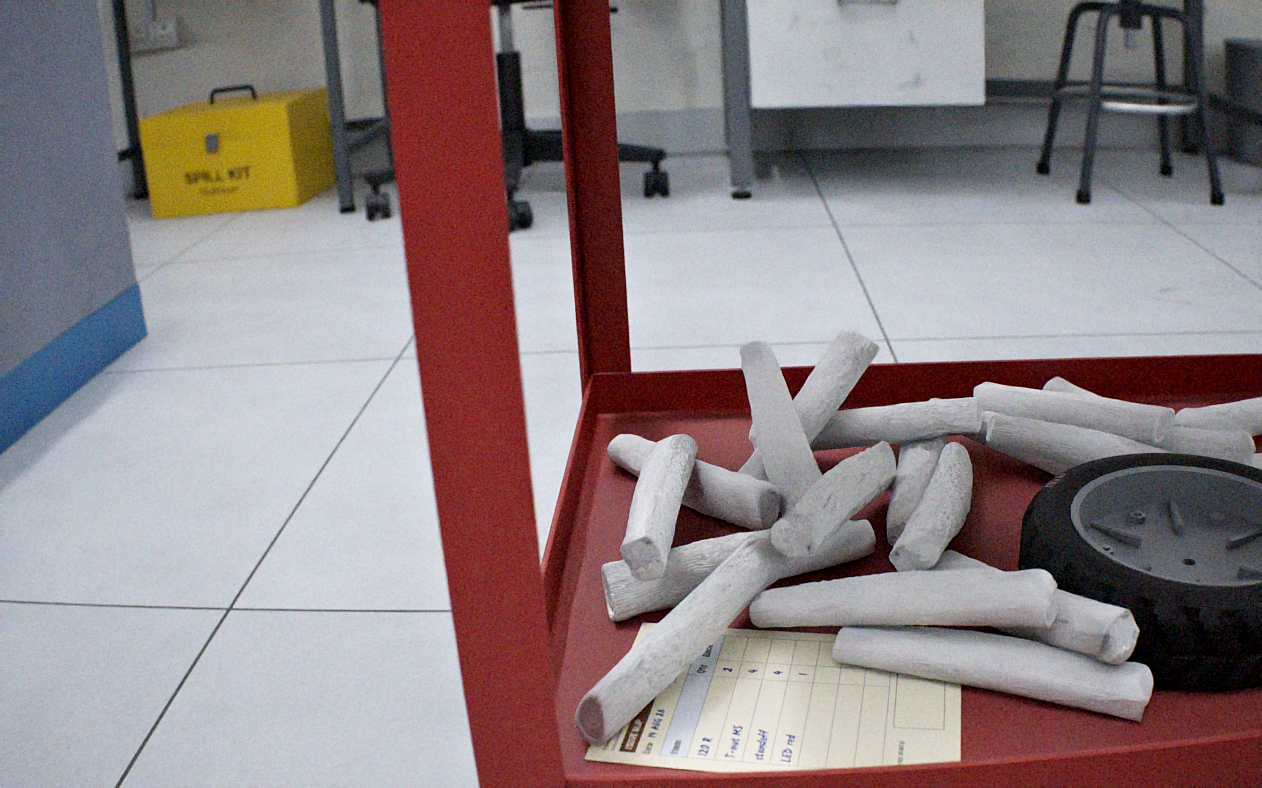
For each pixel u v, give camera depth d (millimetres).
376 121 2683
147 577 976
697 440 756
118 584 966
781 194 2250
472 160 329
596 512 671
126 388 1445
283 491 1129
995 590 469
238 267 2000
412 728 768
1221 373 764
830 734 468
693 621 501
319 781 717
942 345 1406
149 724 774
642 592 559
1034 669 468
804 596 520
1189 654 458
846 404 789
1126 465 579
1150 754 394
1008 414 697
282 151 2417
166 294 1871
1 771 717
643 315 1580
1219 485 561
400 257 1969
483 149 327
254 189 2453
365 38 2690
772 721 480
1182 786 399
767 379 668
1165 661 461
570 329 1543
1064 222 1962
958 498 600
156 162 2449
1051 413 667
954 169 2427
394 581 956
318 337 1585
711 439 756
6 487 1171
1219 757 394
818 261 1785
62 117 1401
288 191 2449
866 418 689
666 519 565
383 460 1186
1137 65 2594
